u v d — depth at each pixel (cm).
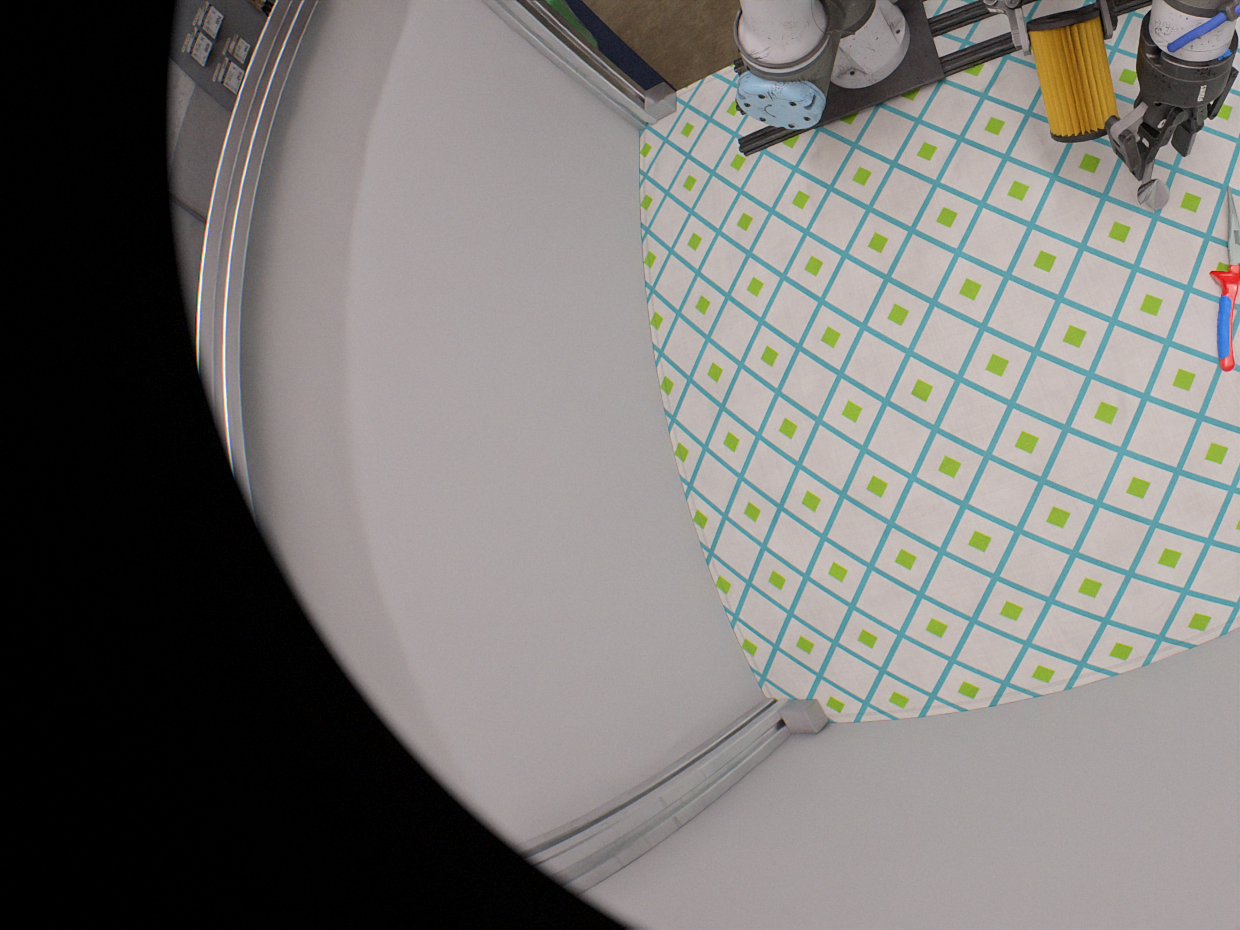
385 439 12.5
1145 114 44.5
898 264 60.0
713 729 24.9
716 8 182.4
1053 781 22.8
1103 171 64.2
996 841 15.6
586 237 49.4
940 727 33.7
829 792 20.8
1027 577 45.0
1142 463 50.2
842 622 41.5
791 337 56.2
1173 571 44.8
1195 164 64.2
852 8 58.1
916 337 56.4
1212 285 58.1
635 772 12.8
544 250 41.2
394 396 15.2
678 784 14.1
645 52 175.8
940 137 66.6
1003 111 67.9
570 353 39.6
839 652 39.6
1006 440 51.6
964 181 64.1
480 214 32.7
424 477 14.7
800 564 44.4
